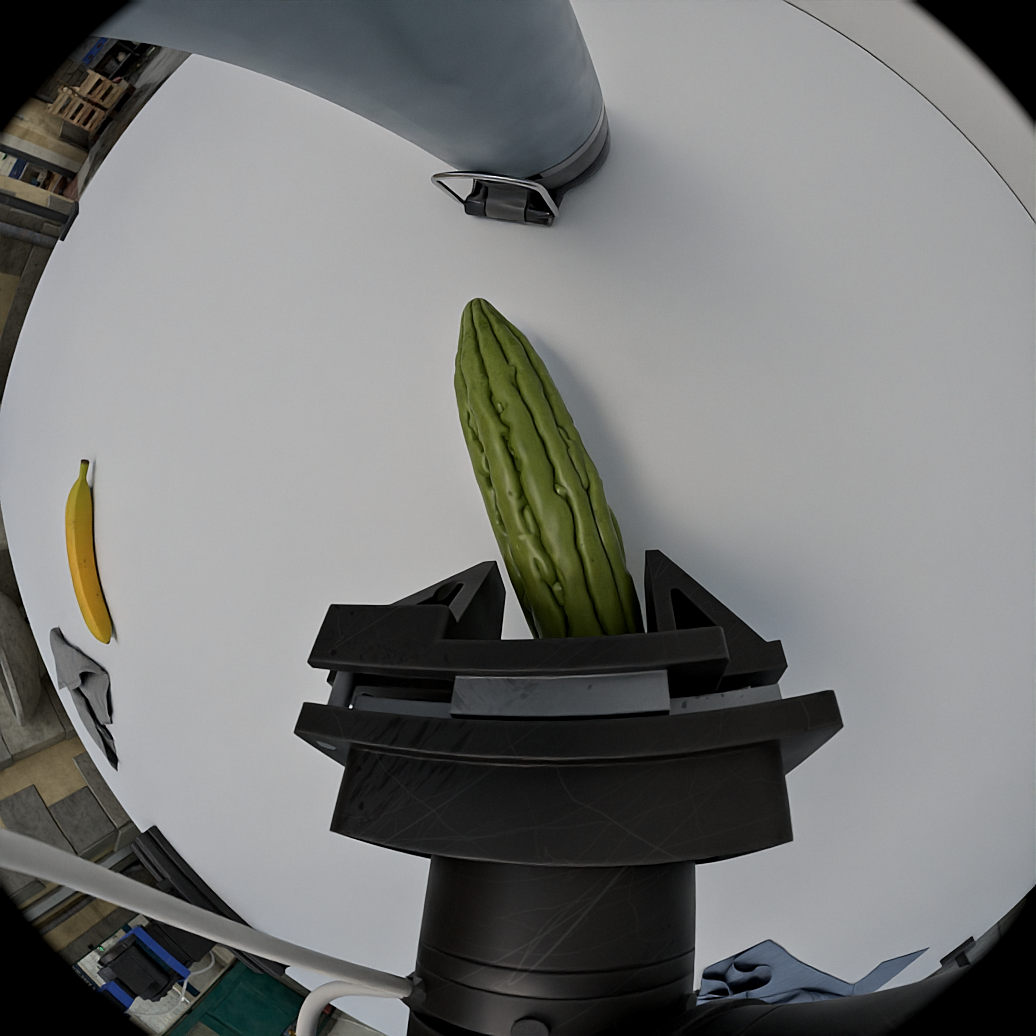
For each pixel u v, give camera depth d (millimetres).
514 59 67
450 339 196
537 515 119
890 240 143
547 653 78
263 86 216
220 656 244
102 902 1247
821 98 137
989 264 123
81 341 282
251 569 230
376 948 254
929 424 150
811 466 167
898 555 159
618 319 180
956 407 144
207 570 240
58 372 301
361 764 69
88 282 282
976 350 136
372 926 248
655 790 58
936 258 136
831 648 169
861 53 115
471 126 94
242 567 232
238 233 222
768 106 148
